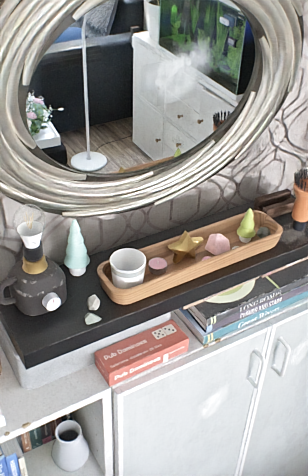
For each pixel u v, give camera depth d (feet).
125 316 3.718
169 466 4.832
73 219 4.115
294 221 4.441
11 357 3.781
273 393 5.067
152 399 4.094
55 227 4.073
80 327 3.625
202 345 4.171
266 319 4.398
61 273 3.687
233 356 4.337
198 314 4.133
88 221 4.198
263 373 4.735
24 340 3.528
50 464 4.565
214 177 4.615
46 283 3.597
